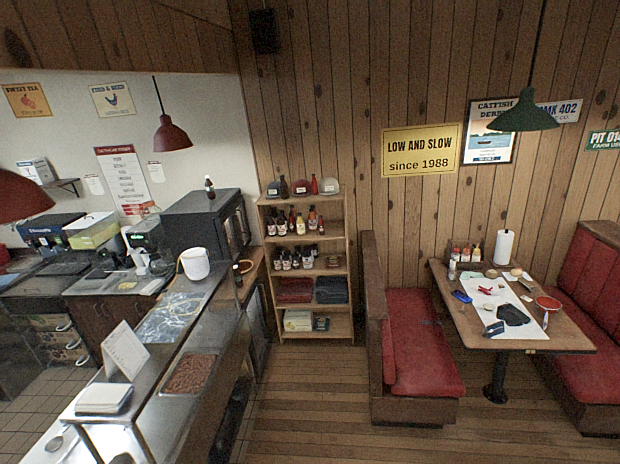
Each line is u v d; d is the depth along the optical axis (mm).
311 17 2253
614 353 2205
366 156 2629
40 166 2848
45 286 2874
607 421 2044
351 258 3067
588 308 2519
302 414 2499
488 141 2472
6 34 818
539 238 2778
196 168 2836
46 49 920
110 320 2839
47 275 3045
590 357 2192
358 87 2412
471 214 2749
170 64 1541
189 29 1743
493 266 2735
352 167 2681
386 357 2026
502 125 1813
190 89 2551
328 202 2831
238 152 2731
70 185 3050
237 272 2414
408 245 2941
